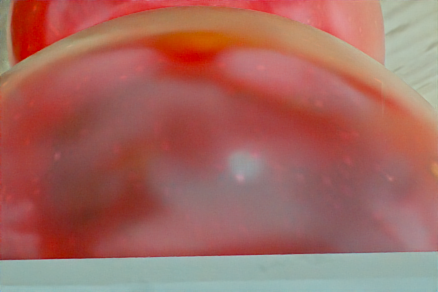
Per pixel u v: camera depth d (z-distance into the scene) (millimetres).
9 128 97
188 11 110
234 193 90
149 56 97
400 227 93
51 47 108
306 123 93
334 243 90
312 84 96
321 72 98
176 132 91
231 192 90
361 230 91
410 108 101
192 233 89
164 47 98
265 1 197
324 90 96
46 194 92
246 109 93
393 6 257
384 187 93
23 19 211
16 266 65
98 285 61
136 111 93
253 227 89
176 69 95
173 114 92
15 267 64
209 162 90
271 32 104
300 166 91
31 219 92
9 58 221
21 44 212
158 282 61
